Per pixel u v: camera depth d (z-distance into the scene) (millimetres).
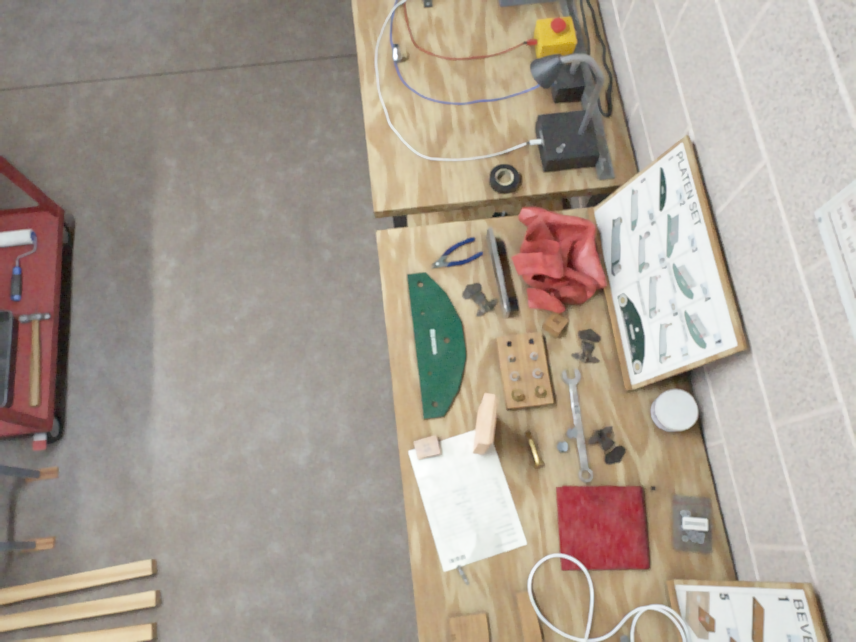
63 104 2711
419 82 1684
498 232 1559
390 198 1585
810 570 1083
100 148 2650
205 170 2621
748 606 1153
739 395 1252
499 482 1385
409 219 2229
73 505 2235
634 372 1429
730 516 1349
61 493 2247
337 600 2148
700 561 1340
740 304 1215
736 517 1322
